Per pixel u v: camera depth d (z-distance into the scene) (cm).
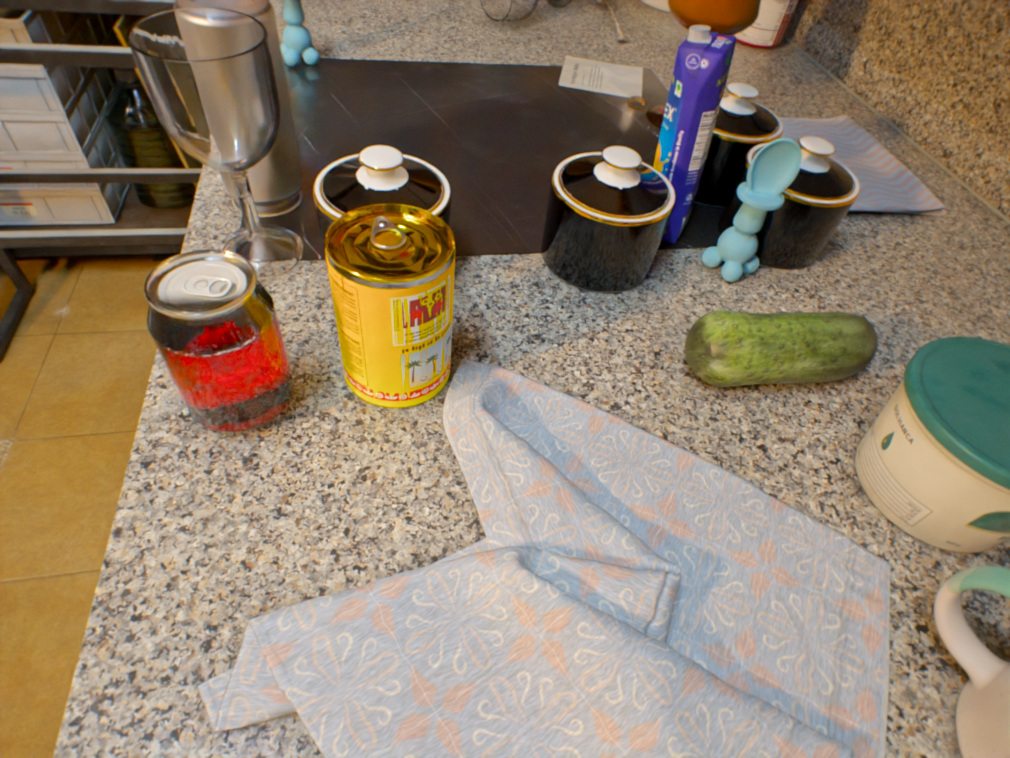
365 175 42.9
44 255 157.3
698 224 58.6
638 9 99.2
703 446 40.8
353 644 29.0
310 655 28.5
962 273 57.9
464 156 62.5
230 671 28.7
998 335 52.1
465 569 31.7
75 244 126.2
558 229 47.9
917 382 34.7
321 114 65.2
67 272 168.4
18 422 135.6
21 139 138.2
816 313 43.8
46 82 130.7
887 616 34.1
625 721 27.5
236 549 32.8
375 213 36.7
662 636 30.7
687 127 47.9
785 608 33.6
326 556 33.1
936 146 72.9
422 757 27.2
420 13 88.0
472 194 58.0
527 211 57.0
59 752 26.2
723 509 37.5
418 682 28.5
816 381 44.2
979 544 36.1
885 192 65.9
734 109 56.9
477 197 57.7
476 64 77.9
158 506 34.0
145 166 153.7
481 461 37.2
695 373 44.0
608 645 28.6
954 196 67.9
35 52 99.7
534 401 41.6
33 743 97.4
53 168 144.3
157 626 29.9
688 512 37.1
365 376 38.2
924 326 51.9
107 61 102.5
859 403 45.0
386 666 28.6
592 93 75.8
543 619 29.4
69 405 139.9
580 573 31.2
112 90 162.5
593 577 31.0
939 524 35.8
